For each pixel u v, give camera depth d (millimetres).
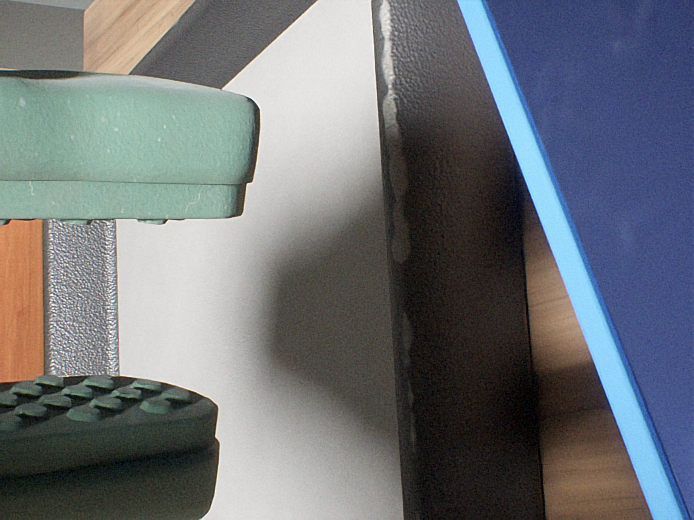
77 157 136
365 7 463
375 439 443
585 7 96
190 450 153
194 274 577
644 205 89
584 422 367
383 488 437
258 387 518
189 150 144
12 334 4352
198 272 573
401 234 378
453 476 367
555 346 379
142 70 554
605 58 94
